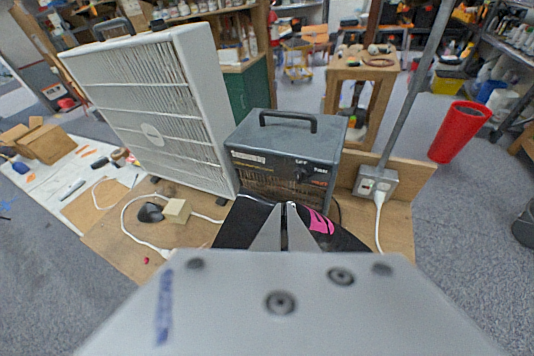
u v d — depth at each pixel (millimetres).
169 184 816
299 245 99
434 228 1349
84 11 2577
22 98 6998
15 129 1493
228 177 586
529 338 849
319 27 4081
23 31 3707
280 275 56
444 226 1347
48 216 1961
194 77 374
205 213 682
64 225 1838
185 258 66
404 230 543
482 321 939
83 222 879
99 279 1399
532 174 1533
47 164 1317
